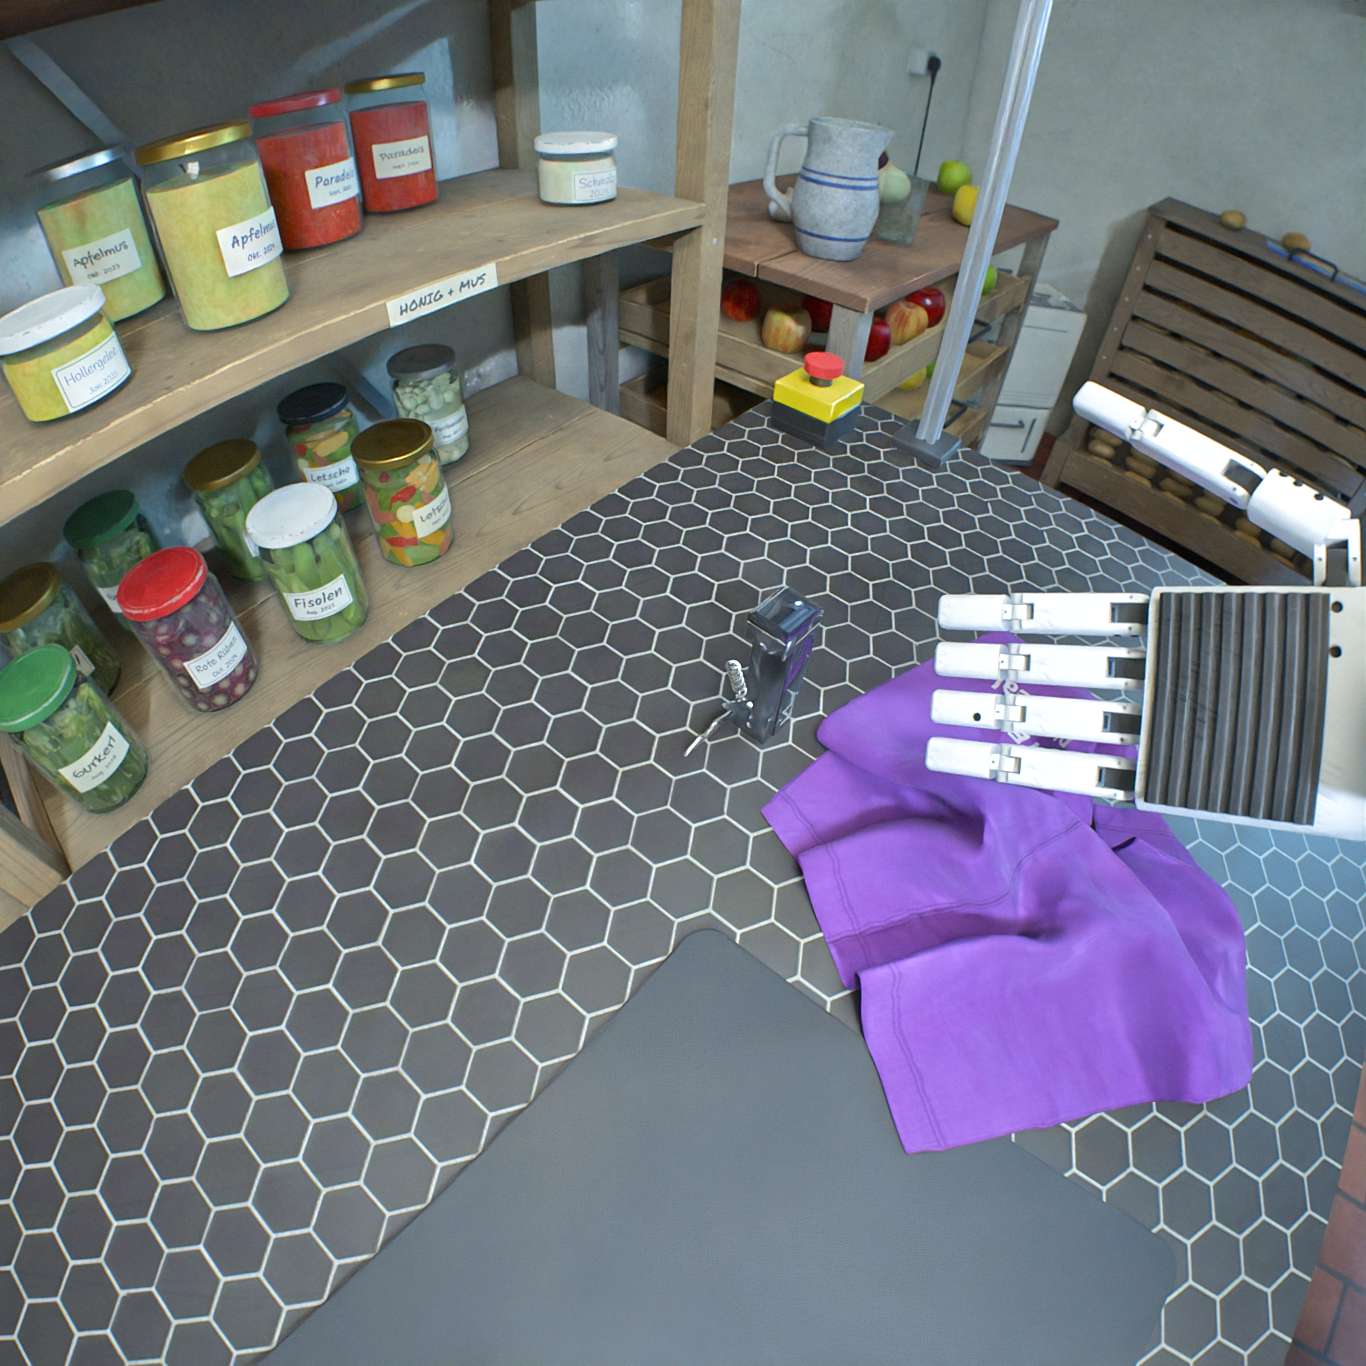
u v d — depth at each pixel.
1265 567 1.451
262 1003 0.329
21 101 0.385
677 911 0.382
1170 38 1.240
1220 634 0.196
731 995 0.348
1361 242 1.221
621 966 0.360
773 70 1.080
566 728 0.461
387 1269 0.248
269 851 0.389
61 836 0.504
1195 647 0.203
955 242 0.982
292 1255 0.248
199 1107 0.287
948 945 0.339
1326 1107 0.289
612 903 0.383
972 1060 0.322
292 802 0.412
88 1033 0.301
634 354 1.258
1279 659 0.181
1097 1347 0.224
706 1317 0.245
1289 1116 0.289
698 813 0.423
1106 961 0.342
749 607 0.541
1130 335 1.513
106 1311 0.211
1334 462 1.313
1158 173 1.483
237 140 0.361
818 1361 0.231
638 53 0.863
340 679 0.479
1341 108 1.072
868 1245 0.266
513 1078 0.317
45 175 0.362
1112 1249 0.255
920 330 1.070
